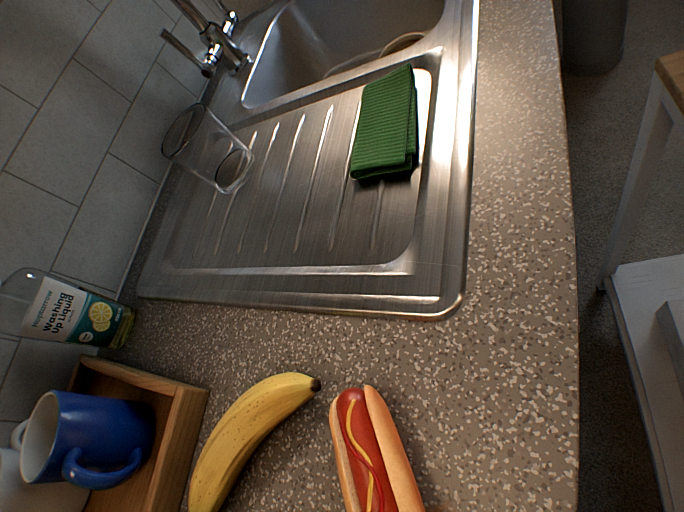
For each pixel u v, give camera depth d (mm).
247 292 353
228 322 355
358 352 263
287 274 332
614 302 793
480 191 259
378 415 208
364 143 332
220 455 253
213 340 357
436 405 218
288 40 633
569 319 197
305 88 448
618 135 1049
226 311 364
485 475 189
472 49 315
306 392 248
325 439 250
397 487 184
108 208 507
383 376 245
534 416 188
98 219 495
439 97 315
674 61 327
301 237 351
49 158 440
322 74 705
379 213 307
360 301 275
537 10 296
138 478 327
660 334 708
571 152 1113
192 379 352
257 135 479
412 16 576
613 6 950
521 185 244
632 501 725
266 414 251
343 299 285
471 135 280
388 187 315
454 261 245
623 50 1126
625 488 741
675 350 647
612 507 740
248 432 253
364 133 338
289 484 251
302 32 641
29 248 421
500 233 239
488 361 212
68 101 458
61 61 448
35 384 422
